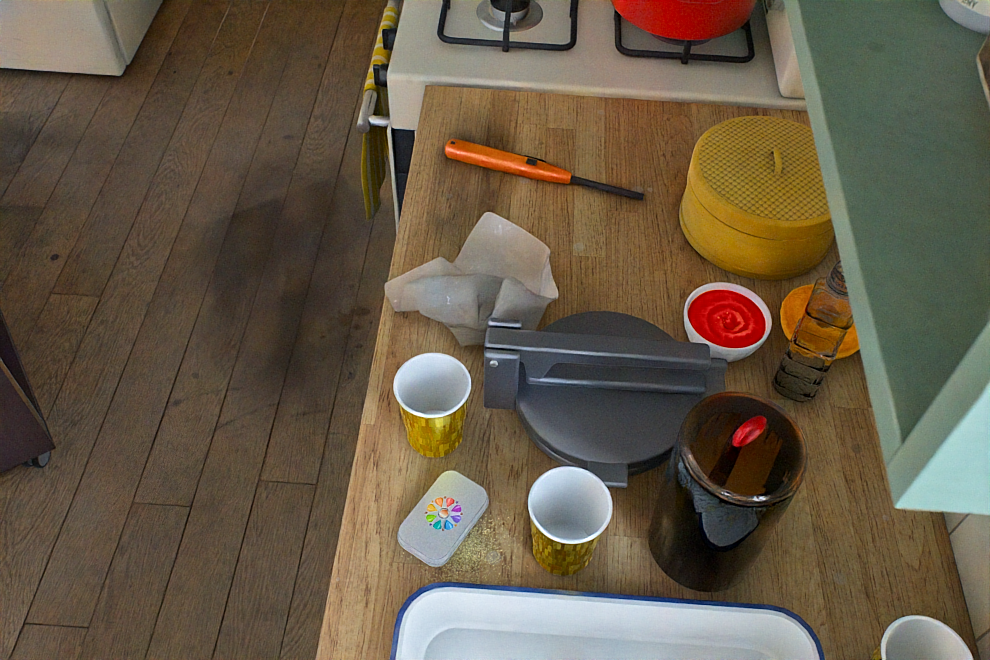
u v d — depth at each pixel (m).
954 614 0.881
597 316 1.035
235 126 2.655
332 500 1.932
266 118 2.682
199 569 1.828
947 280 0.417
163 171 2.528
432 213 1.188
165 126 2.643
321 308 2.251
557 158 1.262
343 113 2.708
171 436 2.013
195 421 2.039
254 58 2.855
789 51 1.309
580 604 0.831
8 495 1.912
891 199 0.449
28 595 1.783
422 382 0.958
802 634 0.819
